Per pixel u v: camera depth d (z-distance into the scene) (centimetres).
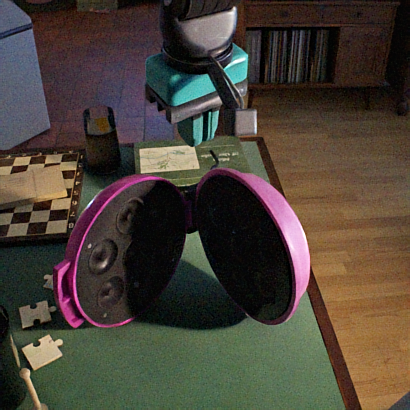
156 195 72.3
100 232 65.0
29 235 92.0
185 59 46.7
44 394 66.2
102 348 72.9
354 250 199.1
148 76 49.9
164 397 66.3
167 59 47.7
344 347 160.0
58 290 62.8
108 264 69.0
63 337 74.5
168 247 80.3
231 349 73.0
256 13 262.0
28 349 72.0
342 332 165.2
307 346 73.4
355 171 247.4
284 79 290.1
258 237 68.1
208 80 49.1
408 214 218.6
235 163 107.4
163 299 81.2
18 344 73.1
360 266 191.5
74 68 362.9
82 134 278.3
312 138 274.8
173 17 43.5
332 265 192.0
